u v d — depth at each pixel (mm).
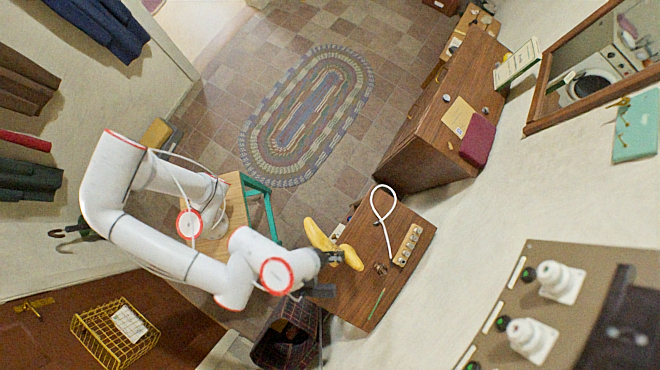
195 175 706
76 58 809
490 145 786
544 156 495
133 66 1175
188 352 1136
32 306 593
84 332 768
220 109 1775
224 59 1824
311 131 1746
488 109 816
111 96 1151
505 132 766
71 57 782
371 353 765
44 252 887
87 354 674
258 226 1685
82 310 837
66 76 811
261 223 1687
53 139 907
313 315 1232
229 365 1234
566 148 421
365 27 1852
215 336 1437
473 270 565
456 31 1353
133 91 1292
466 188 873
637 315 127
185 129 1763
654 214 182
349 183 1713
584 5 484
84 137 1108
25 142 693
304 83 1786
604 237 250
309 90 1780
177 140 1715
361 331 970
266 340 1259
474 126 789
